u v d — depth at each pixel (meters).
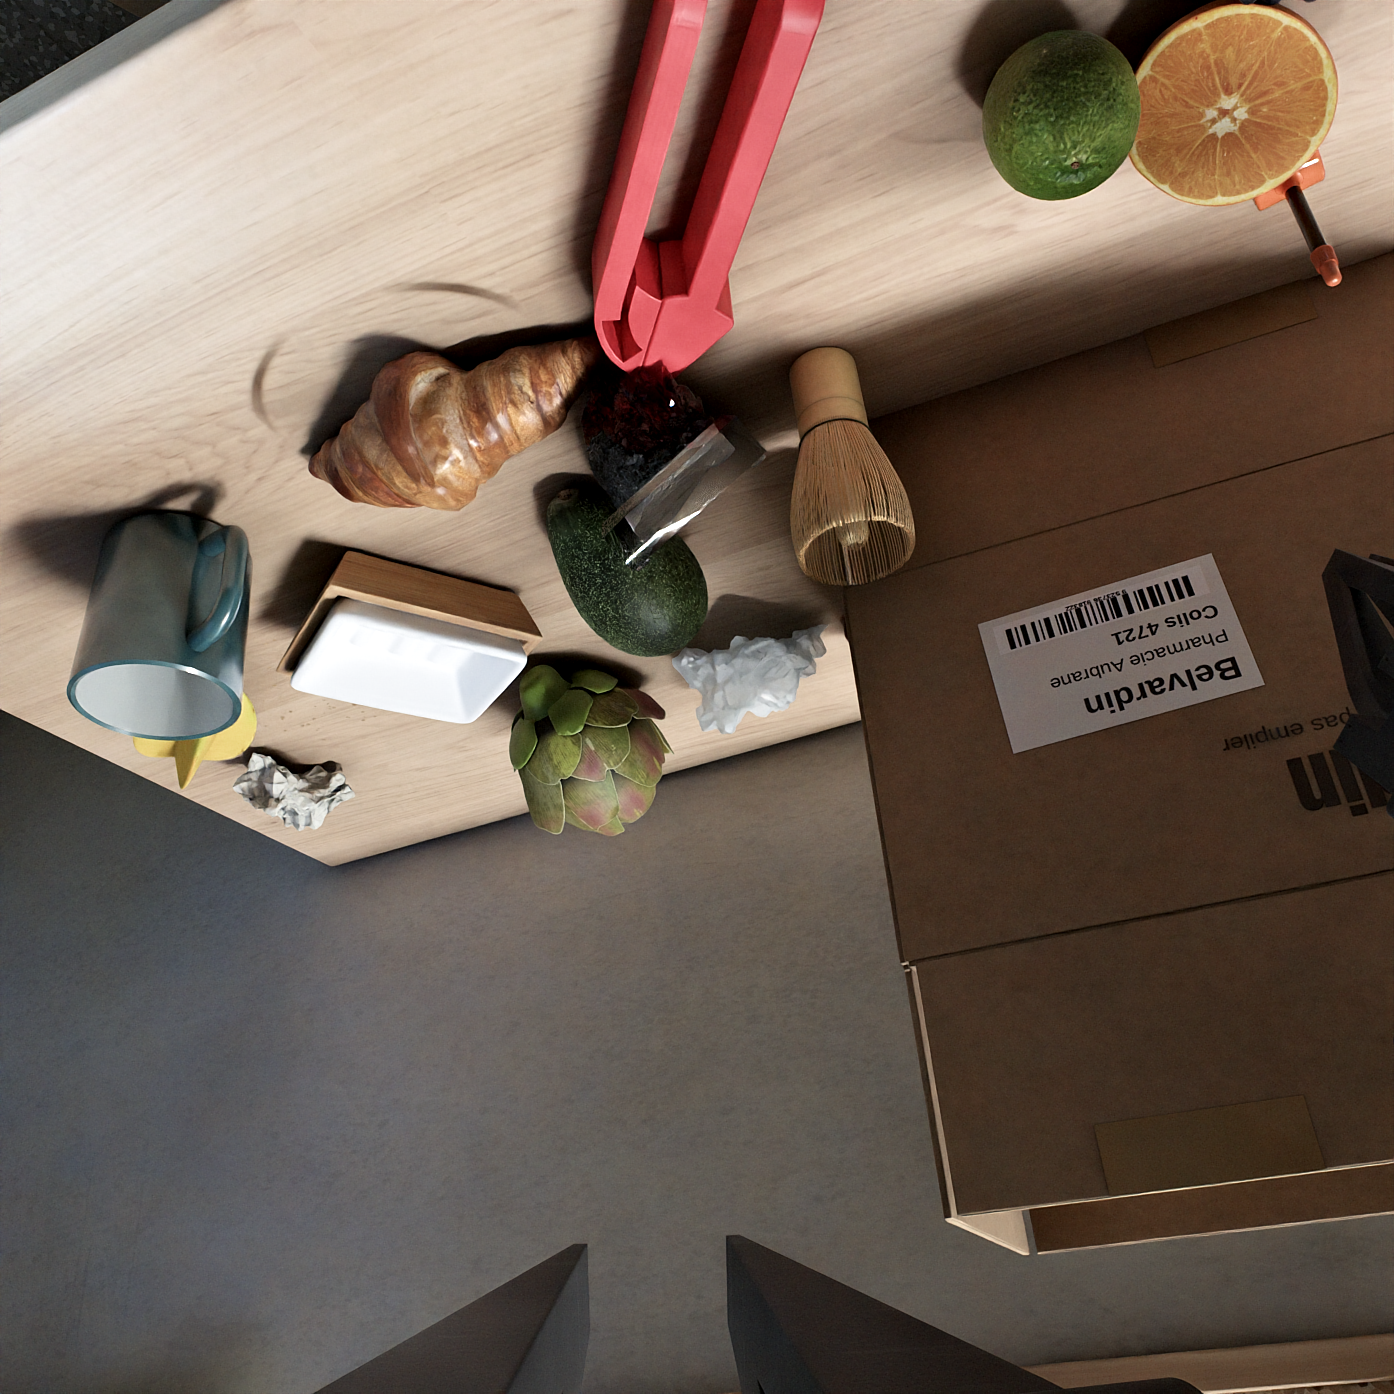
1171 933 0.469
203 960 1.097
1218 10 0.432
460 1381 0.102
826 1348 0.106
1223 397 0.560
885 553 0.592
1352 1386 0.624
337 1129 0.961
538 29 0.443
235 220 0.502
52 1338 0.993
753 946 0.878
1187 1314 0.676
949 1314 0.725
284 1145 0.976
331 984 1.025
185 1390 0.921
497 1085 0.918
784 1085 0.825
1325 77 0.438
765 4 0.429
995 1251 0.729
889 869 0.524
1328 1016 0.437
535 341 0.570
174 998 1.093
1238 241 0.549
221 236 0.509
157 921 1.142
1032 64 0.433
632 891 0.939
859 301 0.563
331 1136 0.961
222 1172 0.991
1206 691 0.503
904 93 0.475
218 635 0.607
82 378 0.569
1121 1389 0.080
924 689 0.552
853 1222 0.770
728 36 0.450
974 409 0.610
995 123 0.446
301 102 0.460
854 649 0.575
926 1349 0.105
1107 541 0.550
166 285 0.528
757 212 0.518
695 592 0.661
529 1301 0.122
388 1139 0.938
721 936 0.892
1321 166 0.479
